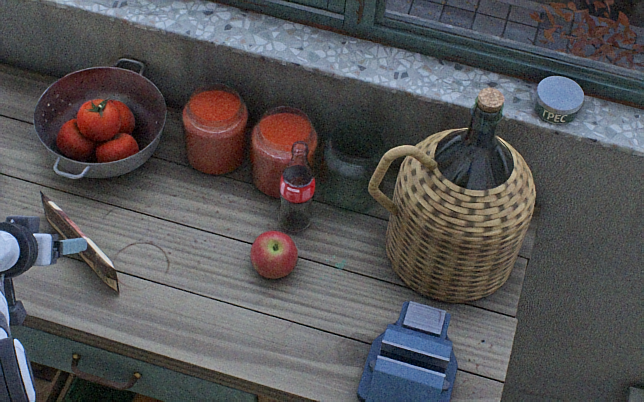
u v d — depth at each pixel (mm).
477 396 1458
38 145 1682
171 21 1587
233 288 1541
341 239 1606
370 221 1631
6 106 1728
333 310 1528
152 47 1668
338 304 1535
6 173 1644
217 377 1471
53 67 1777
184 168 1672
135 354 1489
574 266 1783
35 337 1539
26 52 1767
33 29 1717
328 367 1471
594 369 2002
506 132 1586
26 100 1739
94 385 2101
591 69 1520
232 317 1511
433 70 1558
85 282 1531
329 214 1634
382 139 1678
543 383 2091
